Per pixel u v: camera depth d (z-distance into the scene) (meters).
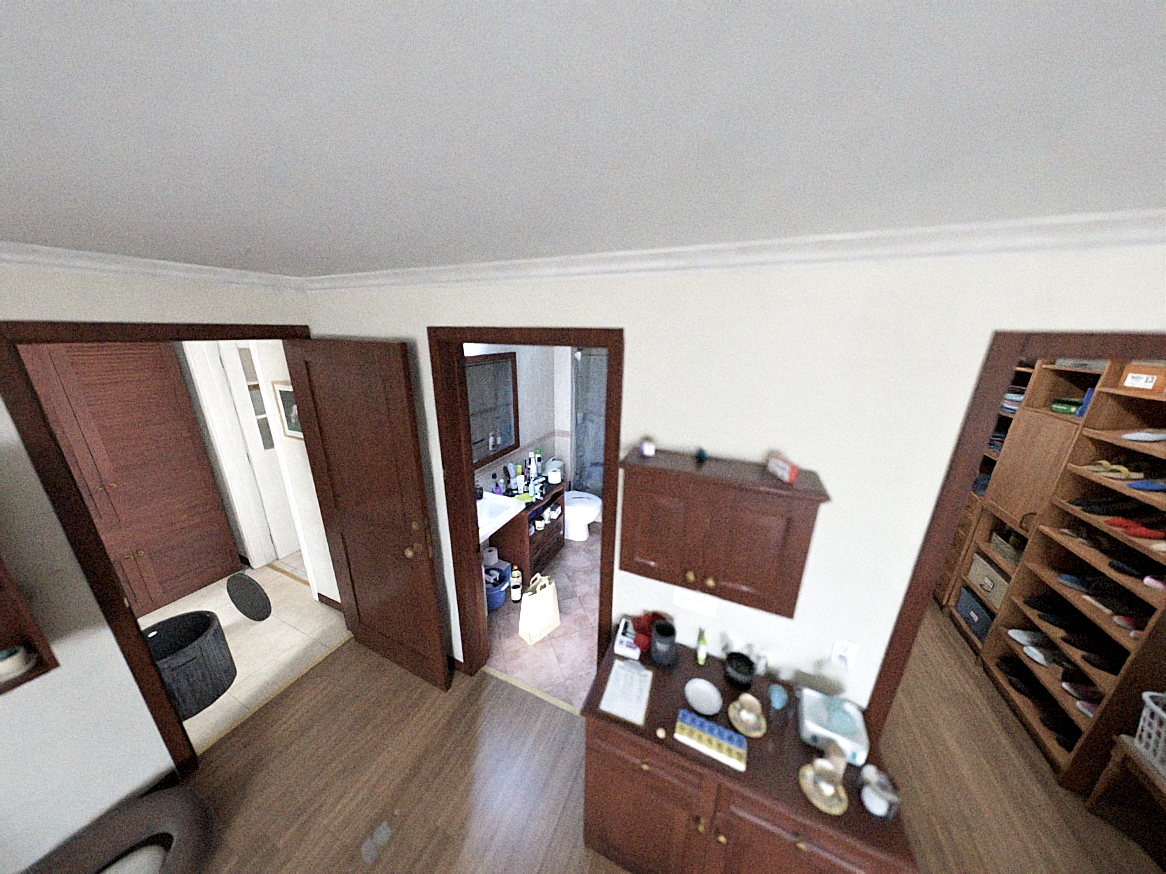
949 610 2.700
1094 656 1.711
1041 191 0.627
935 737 1.923
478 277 1.442
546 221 0.833
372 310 1.762
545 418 3.744
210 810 1.499
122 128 0.459
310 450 2.144
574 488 4.222
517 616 2.702
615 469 1.419
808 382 1.083
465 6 0.280
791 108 0.403
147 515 2.599
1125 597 1.803
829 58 0.329
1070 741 1.780
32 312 1.195
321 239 1.028
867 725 1.208
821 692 1.324
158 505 2.644
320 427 1.977
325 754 1.815
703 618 1.448
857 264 0.960
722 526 1.118
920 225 0.831
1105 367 1.782
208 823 1.456
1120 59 0.326
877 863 0.935
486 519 2.704
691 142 0.477
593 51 0.324
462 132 0.459
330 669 2.266
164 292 1.459
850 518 1.133
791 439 1.143
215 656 2.053
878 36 0.304
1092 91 0.369
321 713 2.008
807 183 0.604
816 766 1.031
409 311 1.665
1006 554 2.330
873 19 0.287
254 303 1.729
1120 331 0.801
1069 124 0.427
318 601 2.827
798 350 1.072
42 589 1.284
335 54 0.331
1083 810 1.634
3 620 1.216
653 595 1.519
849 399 1.052
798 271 1.022
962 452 0.967
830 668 1.287
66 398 2.220
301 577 3.096
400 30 0.303
